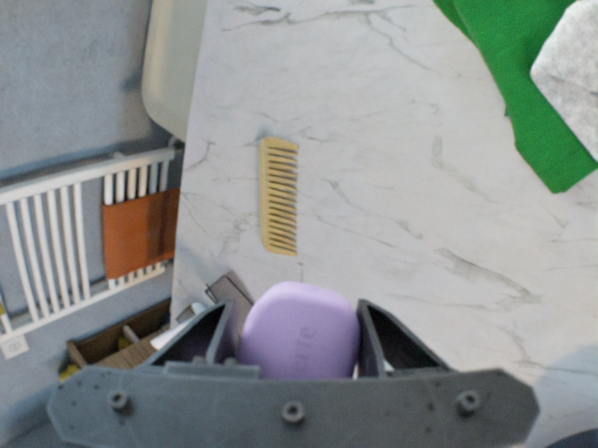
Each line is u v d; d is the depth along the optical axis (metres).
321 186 0.463
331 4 0.380
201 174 0.608
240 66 0.489
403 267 0.422
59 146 0.896
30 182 0.819
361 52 0.378
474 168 0.340
